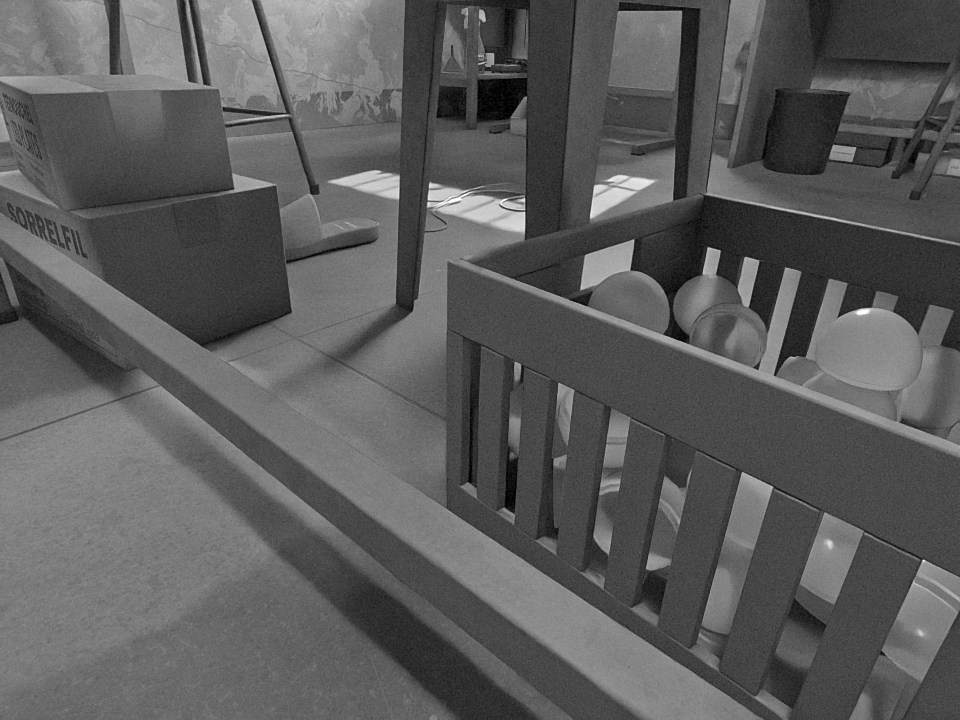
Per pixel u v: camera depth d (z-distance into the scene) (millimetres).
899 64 2013
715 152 2159
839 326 383
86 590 423
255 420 315
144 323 413
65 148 615
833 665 266
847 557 321
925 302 455
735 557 331
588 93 591
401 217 821
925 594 285
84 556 450
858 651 256
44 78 737
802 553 261
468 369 399
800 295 517
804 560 263
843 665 263
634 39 2564
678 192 814
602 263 1065
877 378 367
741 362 517
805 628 393
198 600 418
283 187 1511
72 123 612
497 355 366
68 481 523
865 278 478
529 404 358
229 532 475
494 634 221
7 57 1665
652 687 191
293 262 1028
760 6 1706
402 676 373
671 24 2447
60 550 455
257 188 750
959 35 1855
